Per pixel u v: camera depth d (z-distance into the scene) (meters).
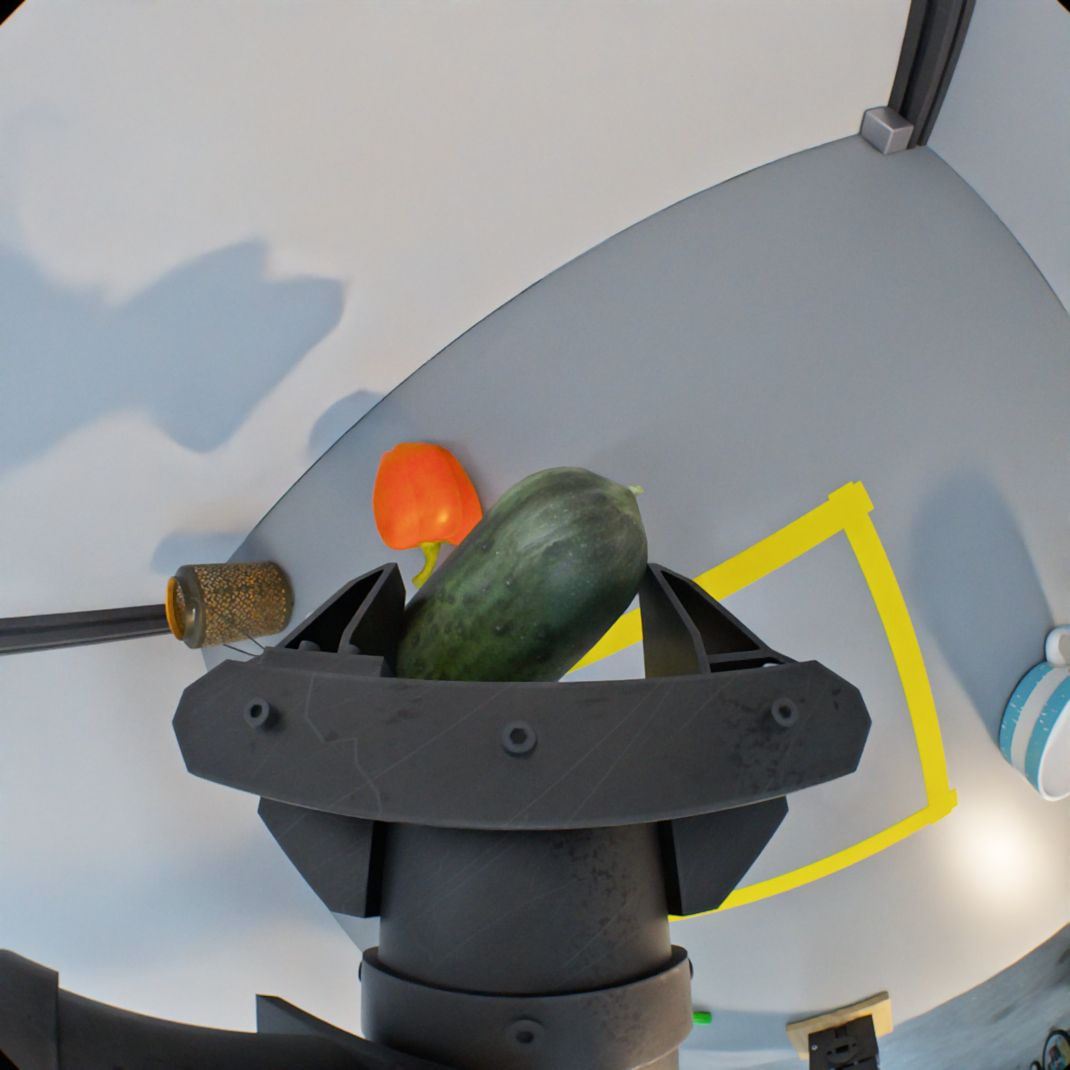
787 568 0.257
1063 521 0.158
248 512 0.421
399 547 0.288
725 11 0.095
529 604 0.107
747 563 0.267
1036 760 0.121
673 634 0.100
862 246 0.222
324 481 0.407
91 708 0.316
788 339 0.253
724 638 0.108
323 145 0.133
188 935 0.244
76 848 0.190
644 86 0.157
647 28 0.112
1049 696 0.131
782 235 0.247
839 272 0.233
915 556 0.220
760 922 0.243
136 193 0.089
